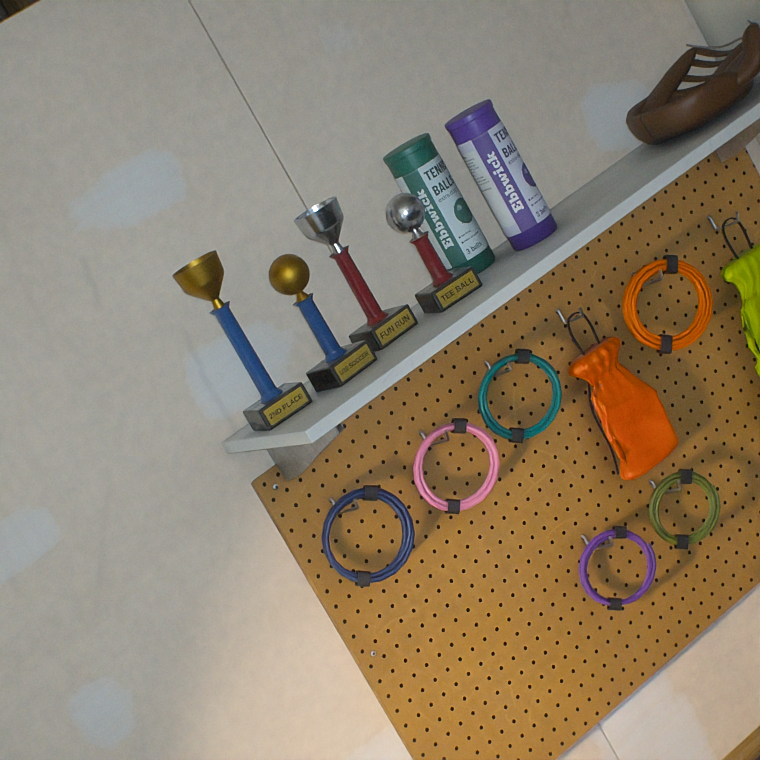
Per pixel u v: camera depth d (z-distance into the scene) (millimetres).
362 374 3061
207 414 3164
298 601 3210
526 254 3218
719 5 3561
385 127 3339
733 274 3536
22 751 2997
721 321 3583
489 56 3437
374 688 3234
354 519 3239
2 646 2995
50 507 3042
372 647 3237
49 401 3053
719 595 3540
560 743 3378
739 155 3626
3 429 3019
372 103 3331
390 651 3251
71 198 3091
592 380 3410
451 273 3186
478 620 3326
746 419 3592
